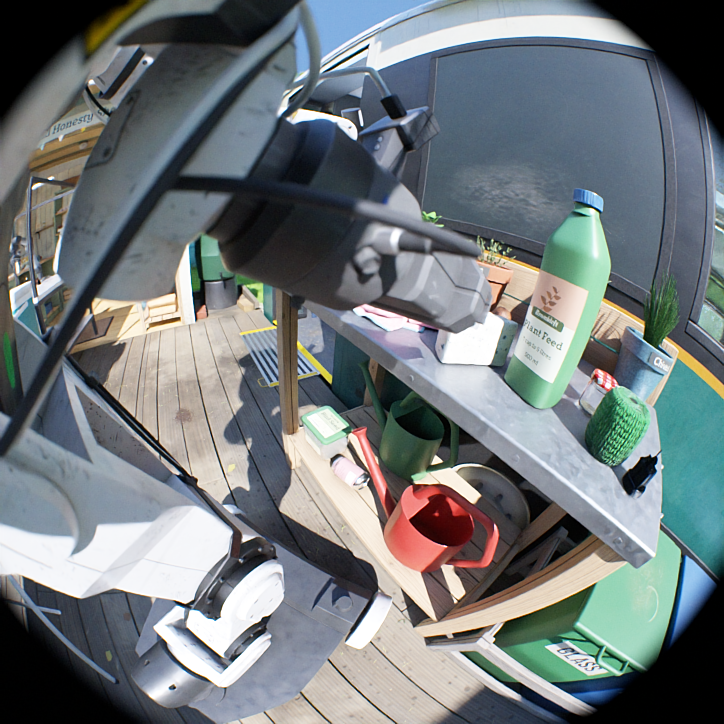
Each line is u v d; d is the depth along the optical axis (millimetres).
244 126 60
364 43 645
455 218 707
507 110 421
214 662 210
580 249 186
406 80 616
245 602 176
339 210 60
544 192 458
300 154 75
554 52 177
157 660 130
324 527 845
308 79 74
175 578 134
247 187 52
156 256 73
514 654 231
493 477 850
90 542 53
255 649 260
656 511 108
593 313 207
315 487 999
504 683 231
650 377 235
